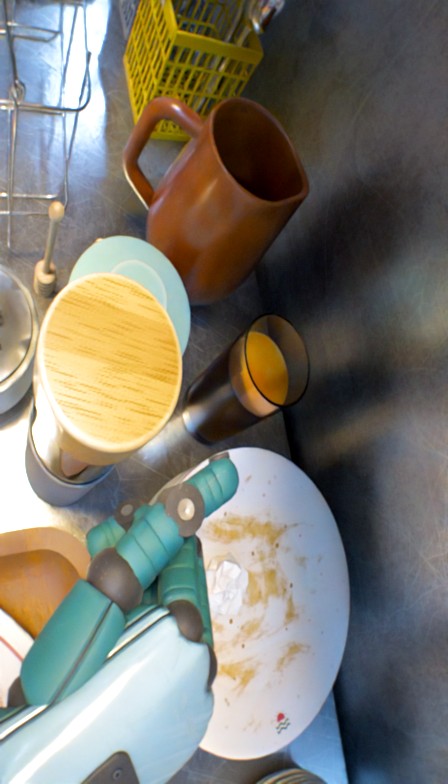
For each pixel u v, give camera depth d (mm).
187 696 120
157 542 131
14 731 96
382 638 399
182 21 495
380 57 351
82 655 109
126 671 110
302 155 457
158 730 113
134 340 189
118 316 188
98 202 456
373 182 375
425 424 347
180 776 357
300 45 441
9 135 415
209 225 357
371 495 406
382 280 377
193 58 583
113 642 115
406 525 370
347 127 395
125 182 478
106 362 181
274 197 411
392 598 387
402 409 368
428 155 322
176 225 376
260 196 434
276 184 404
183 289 376
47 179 432
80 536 371
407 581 370
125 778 105
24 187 418
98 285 187
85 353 177
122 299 191
